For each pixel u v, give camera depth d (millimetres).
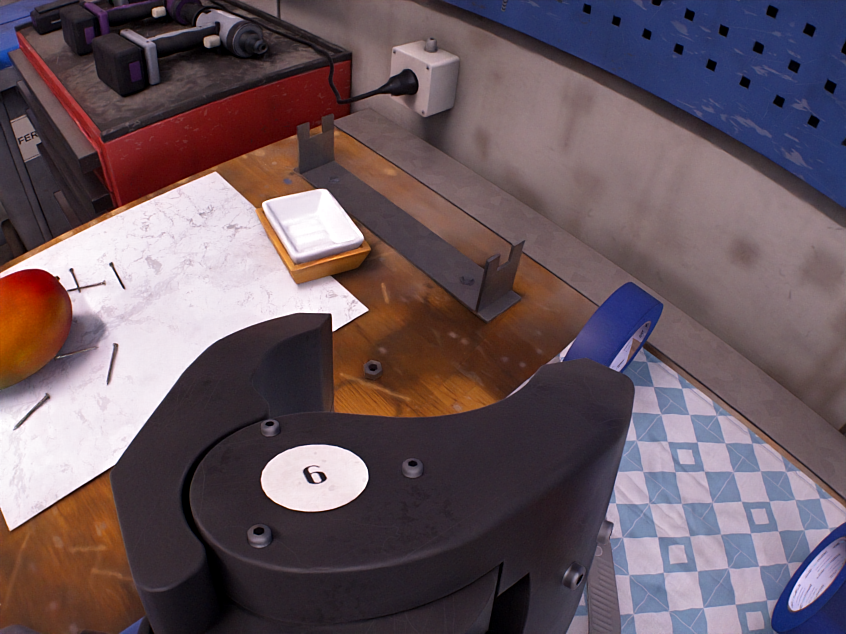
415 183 806
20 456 459
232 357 132
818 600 357
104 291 608
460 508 88
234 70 852
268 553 76
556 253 731
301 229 676
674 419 569
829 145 438
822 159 450
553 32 602
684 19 484
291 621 79
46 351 489
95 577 403
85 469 462
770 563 461
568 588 125
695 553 467
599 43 568
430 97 759
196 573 72
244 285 635
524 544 96
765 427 573
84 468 463
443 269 682
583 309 667
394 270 679
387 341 605
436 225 745
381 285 660
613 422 118
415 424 110
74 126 776
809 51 410
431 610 84
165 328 582
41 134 1029
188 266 647
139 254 654
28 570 394
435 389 570
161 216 705
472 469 98
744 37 449
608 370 156
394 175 814
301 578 75
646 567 457
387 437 105
